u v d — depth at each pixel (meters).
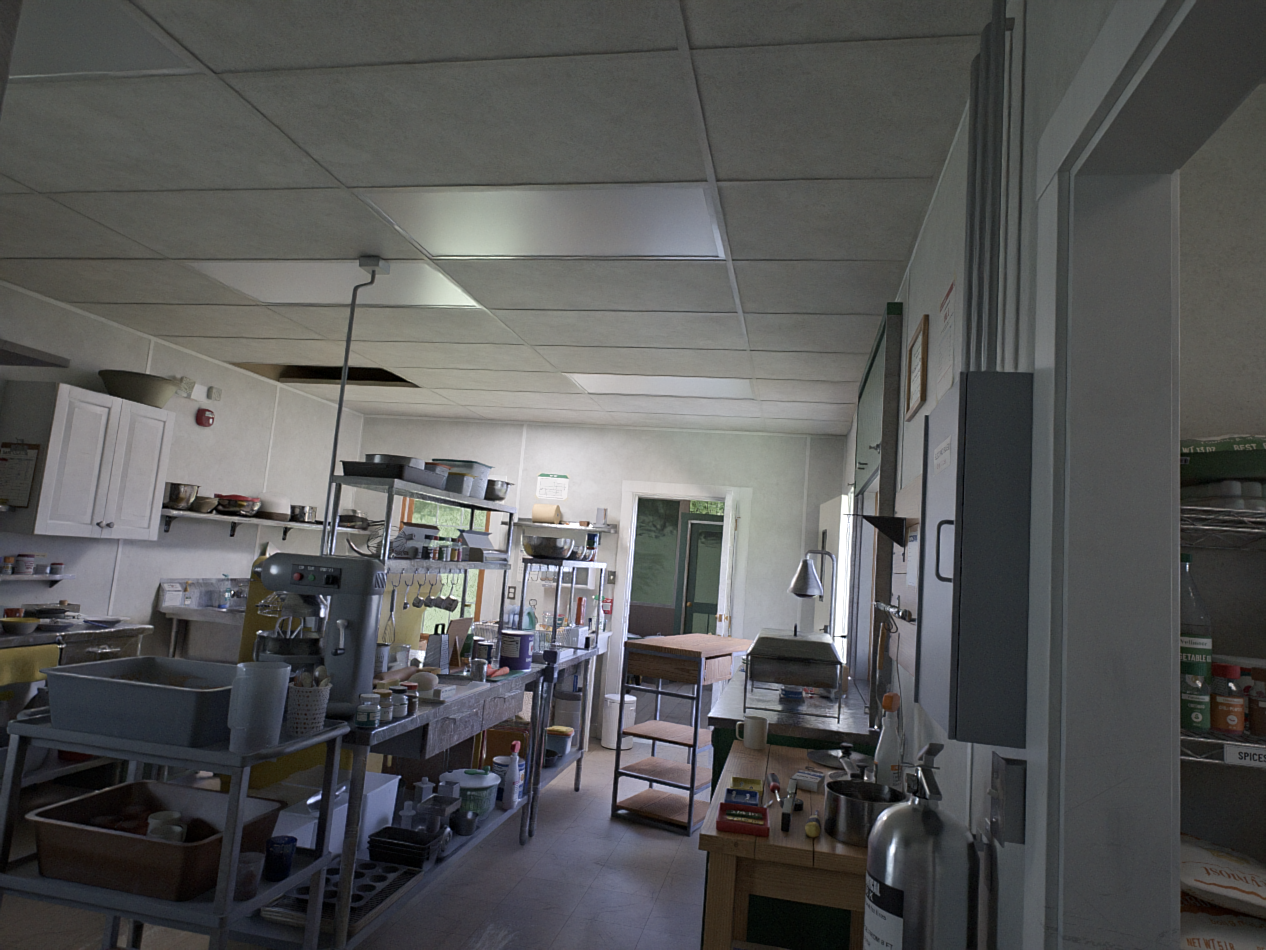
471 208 2.699
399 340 4.519
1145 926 0.943
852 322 3.565
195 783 4.489
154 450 4.544
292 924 2.428
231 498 5.303
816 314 3.484
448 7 1.696
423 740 2.753
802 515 6.385
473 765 3.886
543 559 4.202
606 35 1.746
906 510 2.414
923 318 2.316
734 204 2.505
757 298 3.351
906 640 2.261
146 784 2.366
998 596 1.179
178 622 5.037
